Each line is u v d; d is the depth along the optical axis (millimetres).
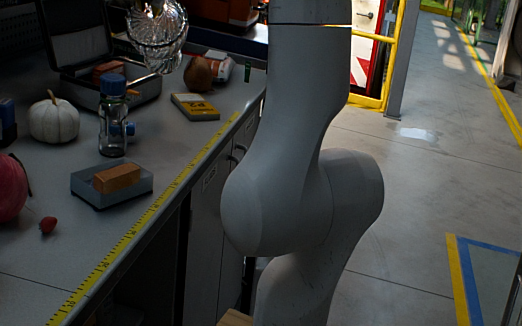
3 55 1756
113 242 951
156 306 1451
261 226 674
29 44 1777
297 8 675
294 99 693
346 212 751
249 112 1693
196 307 1607
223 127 1489
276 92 705
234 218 684
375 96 8368
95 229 974
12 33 1687
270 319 785
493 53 9273
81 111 1404
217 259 1766
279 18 689
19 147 1180
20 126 1266
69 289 830
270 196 678
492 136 5330
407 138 4821
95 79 1507
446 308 2760
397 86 5135
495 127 5606
